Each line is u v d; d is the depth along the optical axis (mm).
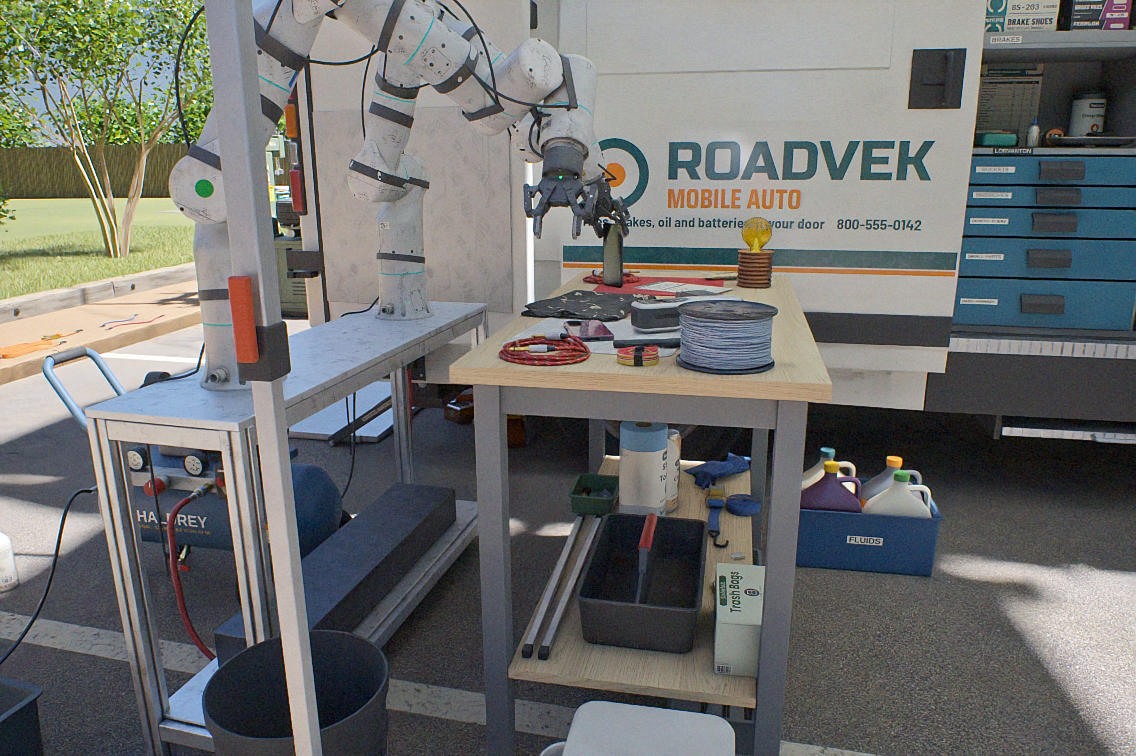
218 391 1476
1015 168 2523
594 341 1469
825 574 2372
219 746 1175
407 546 2086
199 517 2165
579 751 1186
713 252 2644
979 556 2468
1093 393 2583
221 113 654
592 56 2568
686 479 2357
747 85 2495
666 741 1205
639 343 1407
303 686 800
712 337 1240
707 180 2589
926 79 2371
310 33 1331
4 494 2975
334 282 2855
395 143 1967
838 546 2374
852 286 2582
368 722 1214
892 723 1737
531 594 2276
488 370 1301
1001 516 2743
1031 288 2605
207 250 1426
